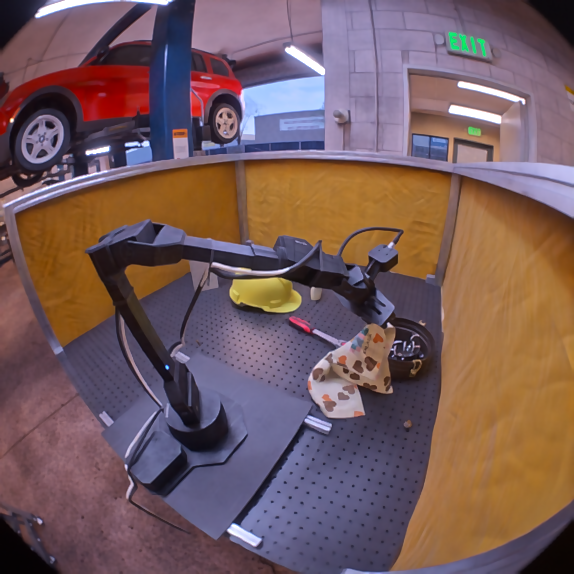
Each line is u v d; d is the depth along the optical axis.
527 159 1.139
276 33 3.786
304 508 0.366
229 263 0.341
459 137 4.333
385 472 0.420
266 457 0.449
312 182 1.280
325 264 0.389
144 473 0.342
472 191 0.682
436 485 0.310
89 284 0.822
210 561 0.606
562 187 0.117
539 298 0.203
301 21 3.232
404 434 0.498
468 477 0.214
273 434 0.500
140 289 1.056
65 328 0.742
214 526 0.306
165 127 1.750
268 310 0.954
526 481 0.098
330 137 1.741
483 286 0.458
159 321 0.914
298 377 0.685
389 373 0.600
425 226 1.094
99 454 1.008
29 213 0.535
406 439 0.487
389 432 0.510
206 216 1.321
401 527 0.300
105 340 0.794
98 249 0.252
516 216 0.303
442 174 0.952
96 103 1.617
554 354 0.145
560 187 0.121
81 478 0.820
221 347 0.796
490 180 0.338
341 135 1.682
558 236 0.167
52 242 0.645
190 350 0.778
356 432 0.520
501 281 0.349
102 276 0.289
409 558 0.200
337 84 1.517
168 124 1.756
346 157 1.096
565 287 0.148
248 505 0.370
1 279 3.255
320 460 0.463
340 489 0.399
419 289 1.104
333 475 0.429
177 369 0.425
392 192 1.106
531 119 0.929
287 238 0.396
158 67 1.503
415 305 0.987
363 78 1.410
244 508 0.364
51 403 1.223
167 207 1.086
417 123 4.689
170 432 0.455
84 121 1.595
